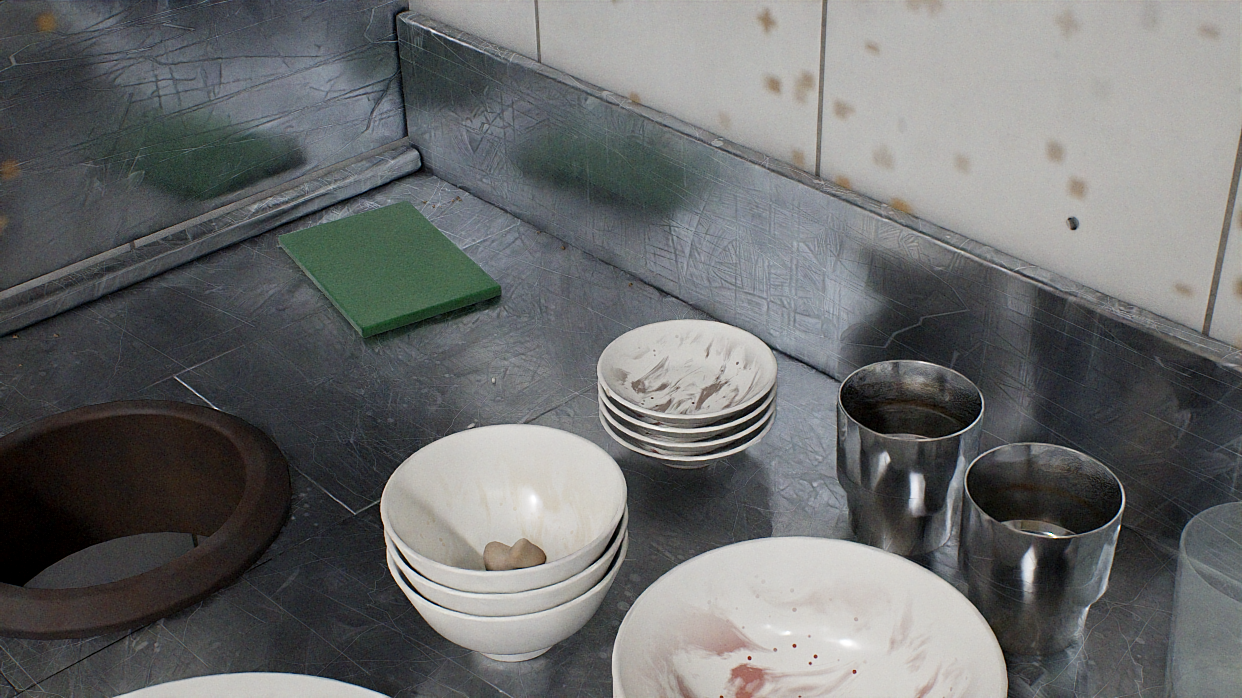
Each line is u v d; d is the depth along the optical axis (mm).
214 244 1135
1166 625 794
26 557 957
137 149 1092
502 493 810
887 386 861
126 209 1103
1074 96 799
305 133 1181
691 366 934
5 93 1013
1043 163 828
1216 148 752
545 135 1110
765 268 994
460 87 1164
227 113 1129
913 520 828
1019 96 823
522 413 963
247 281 1105
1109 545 745
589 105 1061
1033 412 877
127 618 810
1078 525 799
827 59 911
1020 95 823
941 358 913
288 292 1091
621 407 898
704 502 886
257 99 1142
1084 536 730
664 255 1064
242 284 1102
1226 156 750
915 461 800
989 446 912
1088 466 780
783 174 954
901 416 872
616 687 654
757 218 982
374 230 1146
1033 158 832
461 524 801
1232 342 786
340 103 1193
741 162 974
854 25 887
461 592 722
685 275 1056
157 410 951
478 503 807
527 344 1028
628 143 1046
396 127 1237
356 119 1208
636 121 1032
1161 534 844
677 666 710
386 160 1219
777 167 960
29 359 1029
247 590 835
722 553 725
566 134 1092
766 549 730
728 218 1002
